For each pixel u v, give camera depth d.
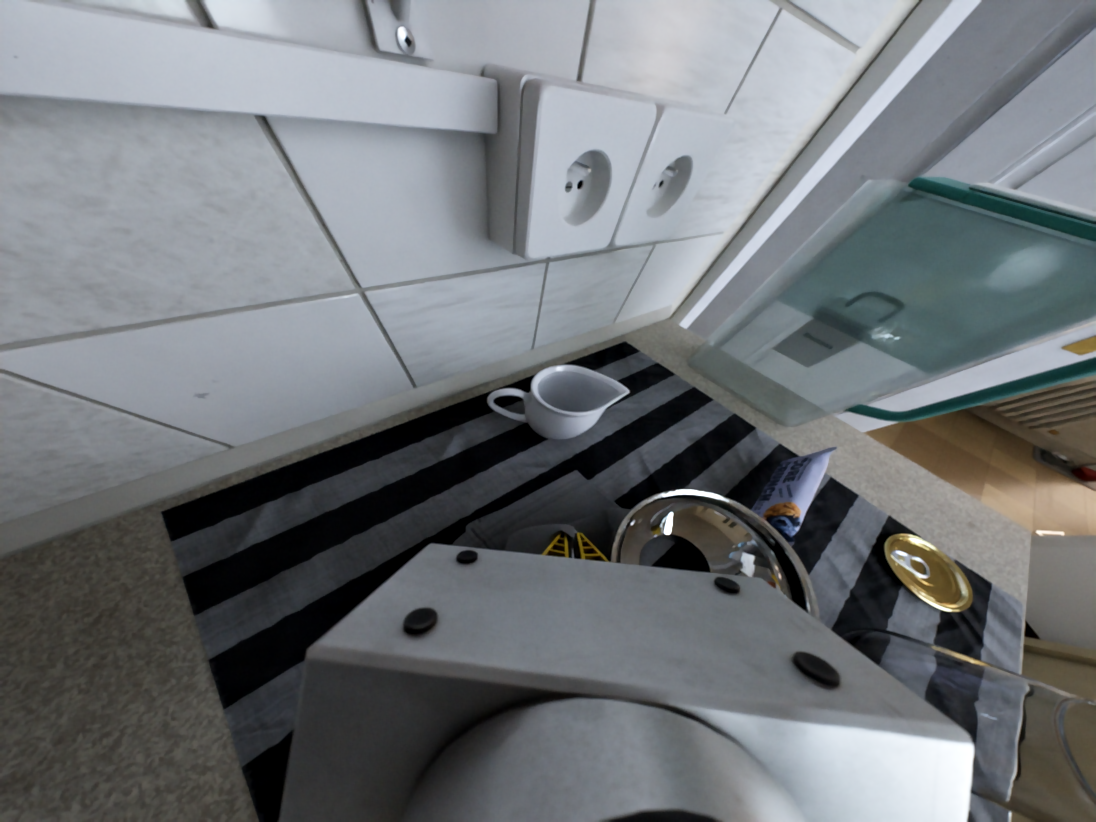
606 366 0.382
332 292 0.161
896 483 0.333
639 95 0.146
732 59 0.172
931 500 0.325
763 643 0.055
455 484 0.251
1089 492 1.636
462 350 0.269
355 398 0.245
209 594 0.183
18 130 0.079
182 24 0.074
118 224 0.101
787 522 0.222
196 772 0.142
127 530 0.197
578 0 0.116
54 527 0.183
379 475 0.246
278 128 0.103
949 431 1.791
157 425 0.171
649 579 0.076
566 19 0.119
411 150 0.127
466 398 0.313
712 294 0.506
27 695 0.149
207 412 0.181
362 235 0.145
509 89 0.115
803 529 0.276
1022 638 0.245
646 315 0.439
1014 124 0.519
